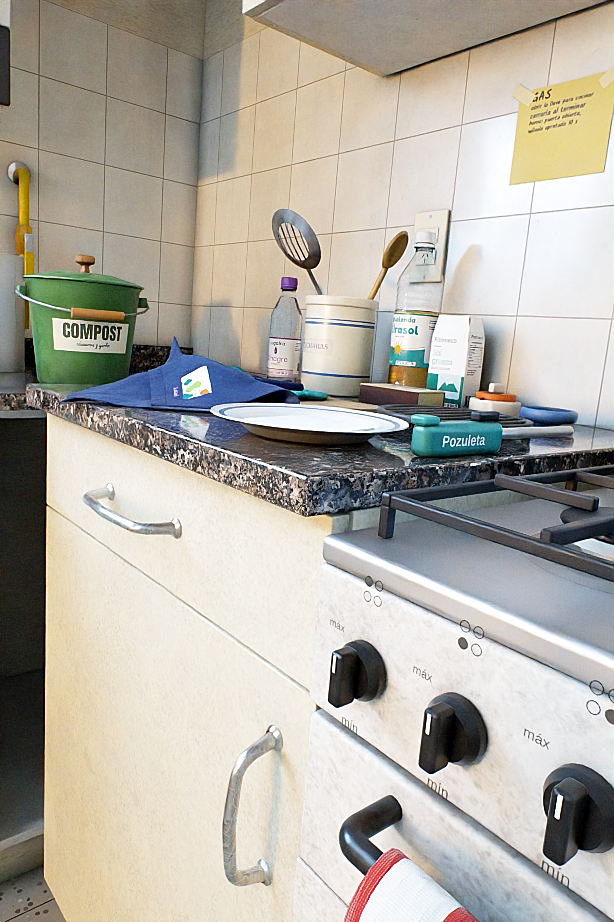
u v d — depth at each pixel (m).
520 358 1.015
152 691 0.719
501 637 0.344
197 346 1.751
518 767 0.341
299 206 1.398
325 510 0.465
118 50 1.520
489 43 1.026
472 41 1.020
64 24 1.438
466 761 0.354
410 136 1.157
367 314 1.095
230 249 1.606
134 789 0.771
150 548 0.703
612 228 0.896
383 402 0.977
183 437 0.579
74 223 1.531
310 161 1.363
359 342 1.095
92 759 0.871
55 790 0.998
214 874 0.637
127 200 1.598
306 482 0.452
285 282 1.299
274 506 0.528
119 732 0.796
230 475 0.524
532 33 0.970
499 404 0.942
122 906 0.820
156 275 1.682
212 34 1.616
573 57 0.925
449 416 0.765
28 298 1.056
